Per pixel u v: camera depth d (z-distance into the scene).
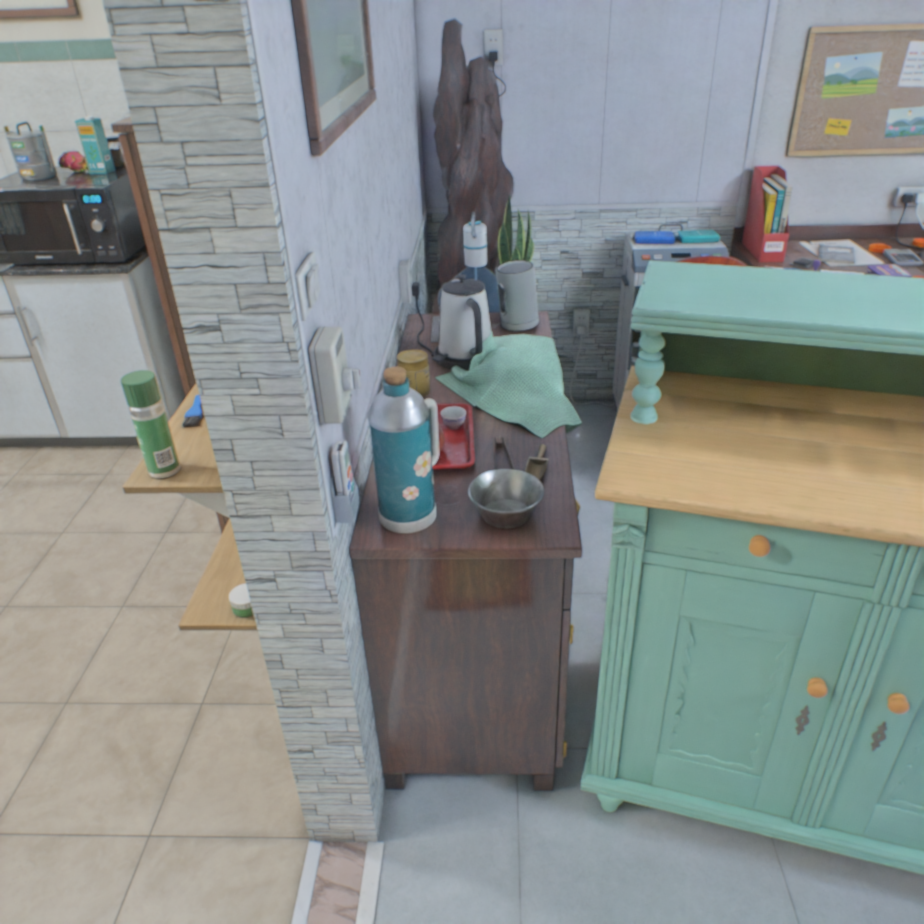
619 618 1.514
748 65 2.895
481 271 3.111
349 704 1.575
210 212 1.040
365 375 1.741
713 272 1.530
